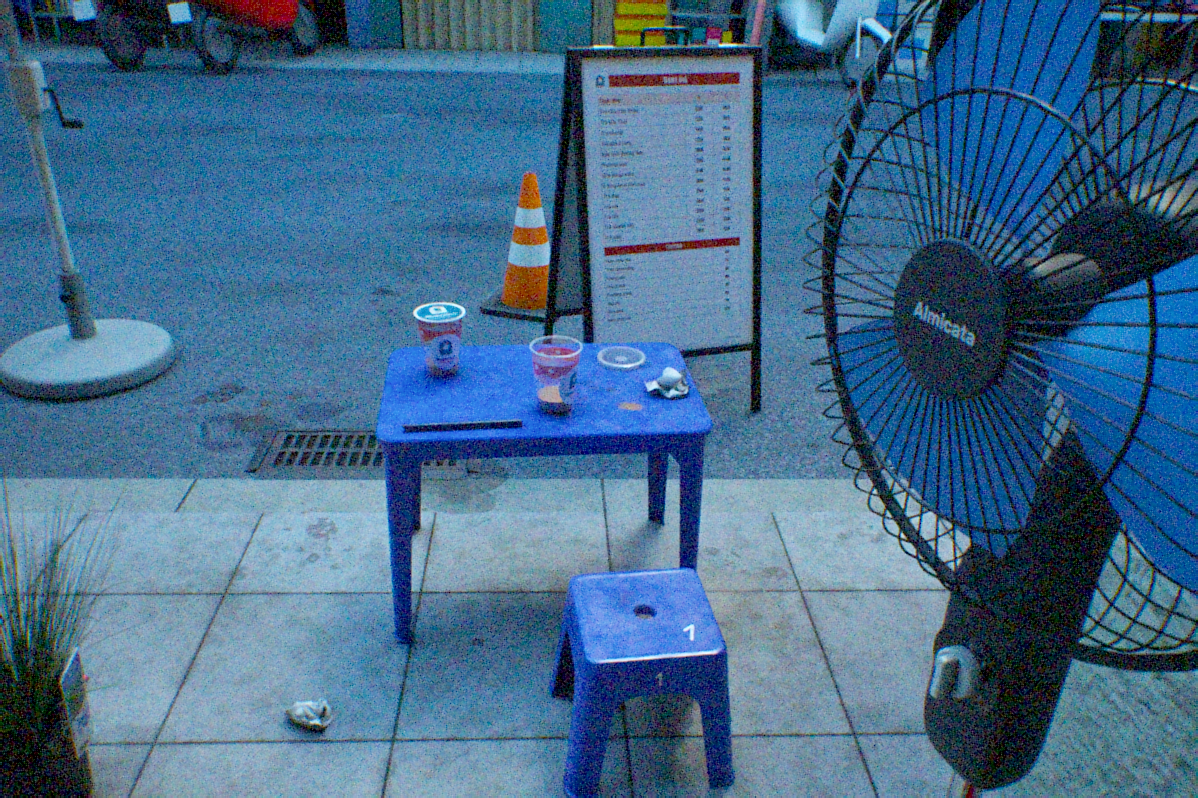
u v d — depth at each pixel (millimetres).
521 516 2234
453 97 7140
